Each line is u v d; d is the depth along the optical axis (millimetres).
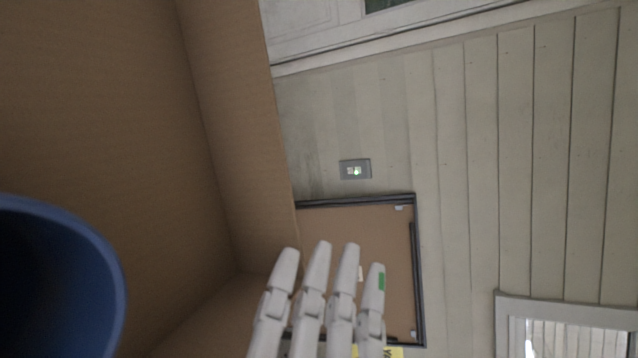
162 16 187
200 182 210
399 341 1444
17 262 102
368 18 1149
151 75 177
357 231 1362
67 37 137
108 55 154
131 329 158
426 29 1095
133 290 160
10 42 118
